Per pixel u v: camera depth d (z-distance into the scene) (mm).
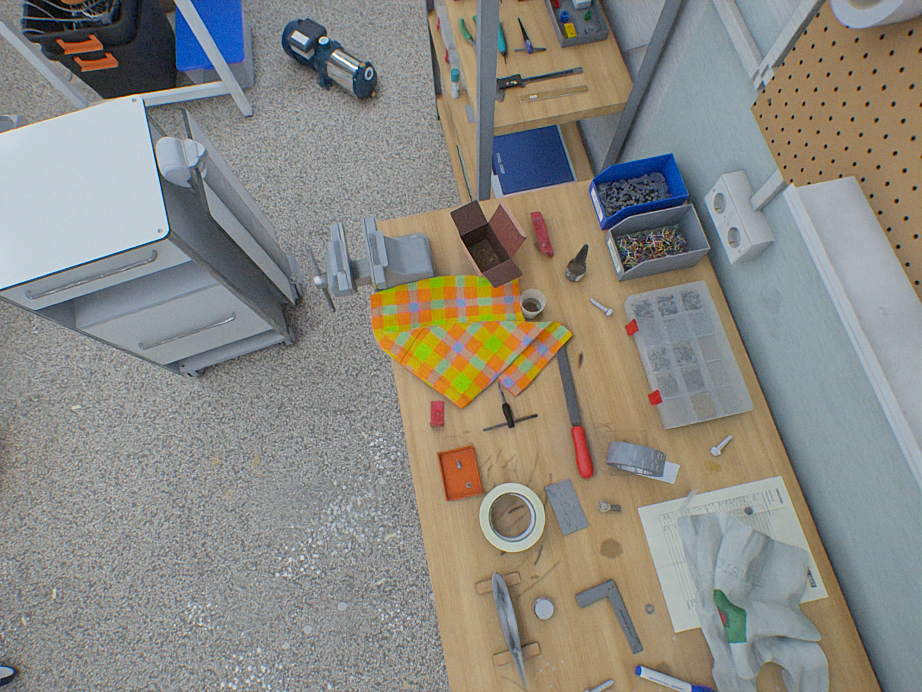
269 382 1903
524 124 1162
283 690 1605
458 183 1995
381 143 2205
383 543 1725
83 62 1998
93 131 1184
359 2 2448
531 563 862
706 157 990
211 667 1629
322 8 2444
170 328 1498
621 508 884
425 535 880
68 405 1898
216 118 2268
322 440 1833
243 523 1757
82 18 1973
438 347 951
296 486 1788
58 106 2312
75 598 1701
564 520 878
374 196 2128
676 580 848
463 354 950
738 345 965
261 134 2236
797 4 703
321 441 1832
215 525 1757
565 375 946
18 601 1703
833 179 680
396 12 2423
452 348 953
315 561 1714
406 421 939
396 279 955
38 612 1691
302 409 1869
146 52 2059
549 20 1239
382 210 2107
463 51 1218
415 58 2338
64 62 2020
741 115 864
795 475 924
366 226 920
